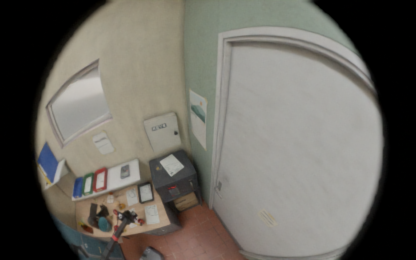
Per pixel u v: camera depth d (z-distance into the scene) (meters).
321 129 0.166
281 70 0.208
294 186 0.275
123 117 0.655
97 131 0.561
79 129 0.465
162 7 0.254
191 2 0.250
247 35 0.200
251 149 0.435
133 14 0.193
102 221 0.572
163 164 0.974
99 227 0.472
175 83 0.728
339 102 0.099
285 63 0.187
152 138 0.822
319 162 0.185
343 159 0.113
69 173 0.433
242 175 0.551
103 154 0.682
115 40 0.276
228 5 0.154
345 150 0.106
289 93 0.219
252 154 0.438
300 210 0.250
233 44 0.296
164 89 0.714
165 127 0.829
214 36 0.305
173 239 1.166
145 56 0.487
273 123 0.303
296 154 0.254
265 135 0.348
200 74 0.520
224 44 0.299
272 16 0.099
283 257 0.301
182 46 0.560
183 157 1.073
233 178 0.650
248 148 0.451
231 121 0.498
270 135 0.328
